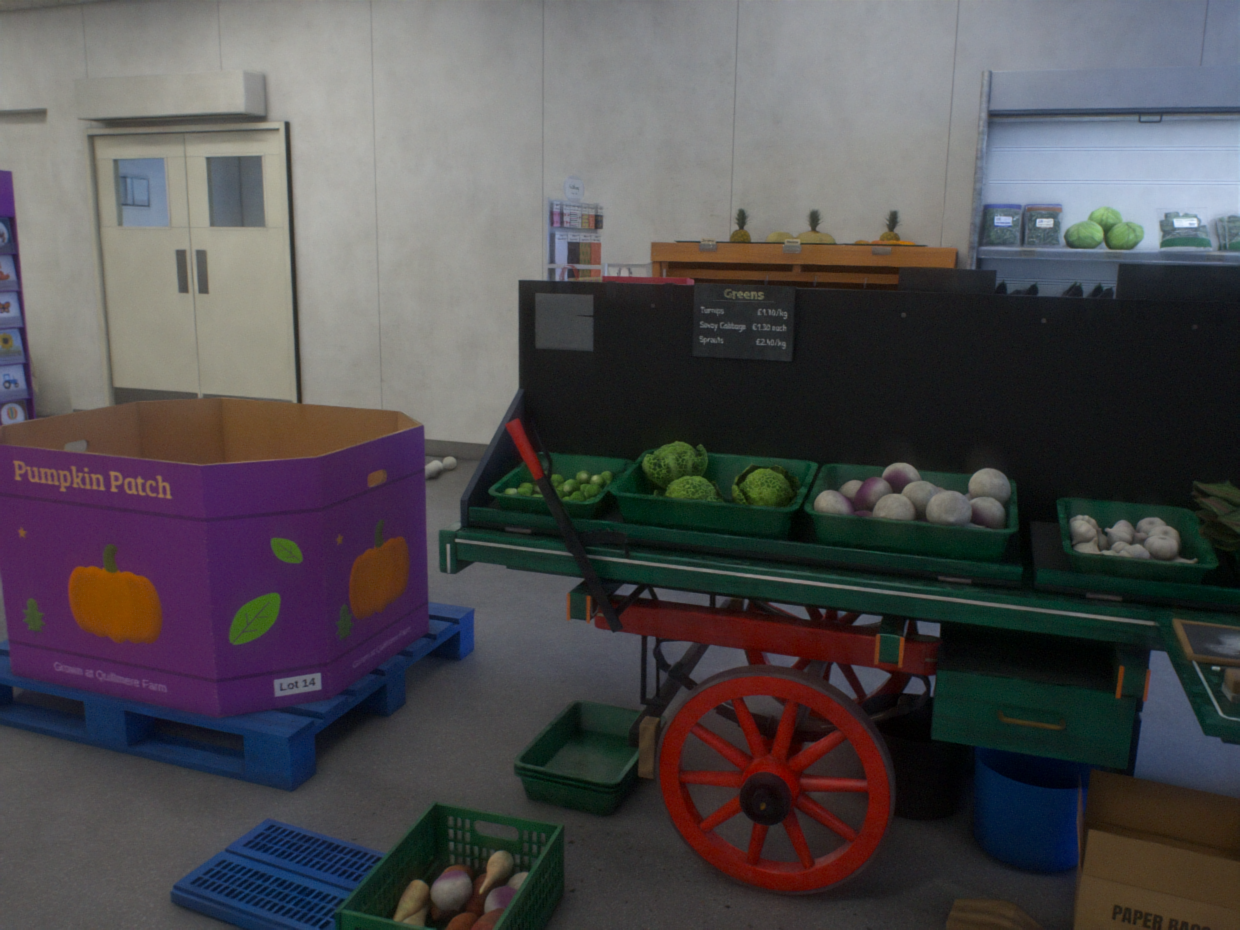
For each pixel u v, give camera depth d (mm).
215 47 6572
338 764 2671
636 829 2398
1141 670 1795
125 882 2152
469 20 5975
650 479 2242
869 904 2131
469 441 6510
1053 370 2095
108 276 7229
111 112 6672
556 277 4993
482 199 6164
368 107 6296
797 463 2254
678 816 2201
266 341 6888
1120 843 1916
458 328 6382
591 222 5318
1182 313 1997
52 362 7751
